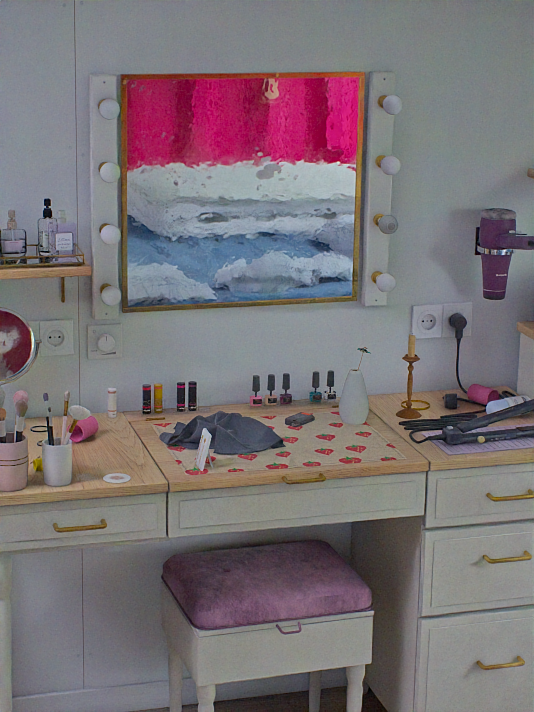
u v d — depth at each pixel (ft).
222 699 12.866
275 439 11.213
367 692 13.055
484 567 11.402
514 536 11.403
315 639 11.390
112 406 11.795
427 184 12.227
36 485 10.414
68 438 10.323
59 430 11.517
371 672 12.480
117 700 12.608
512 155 12.359
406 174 12.158
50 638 12.353
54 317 11.691
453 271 12.479
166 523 10.697
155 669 12.673
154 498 10.568
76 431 11.365
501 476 11.244
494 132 12.267
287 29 11.606
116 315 11.714
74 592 12.307
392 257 12.305
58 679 12.463
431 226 12.327
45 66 11.198
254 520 10.804
